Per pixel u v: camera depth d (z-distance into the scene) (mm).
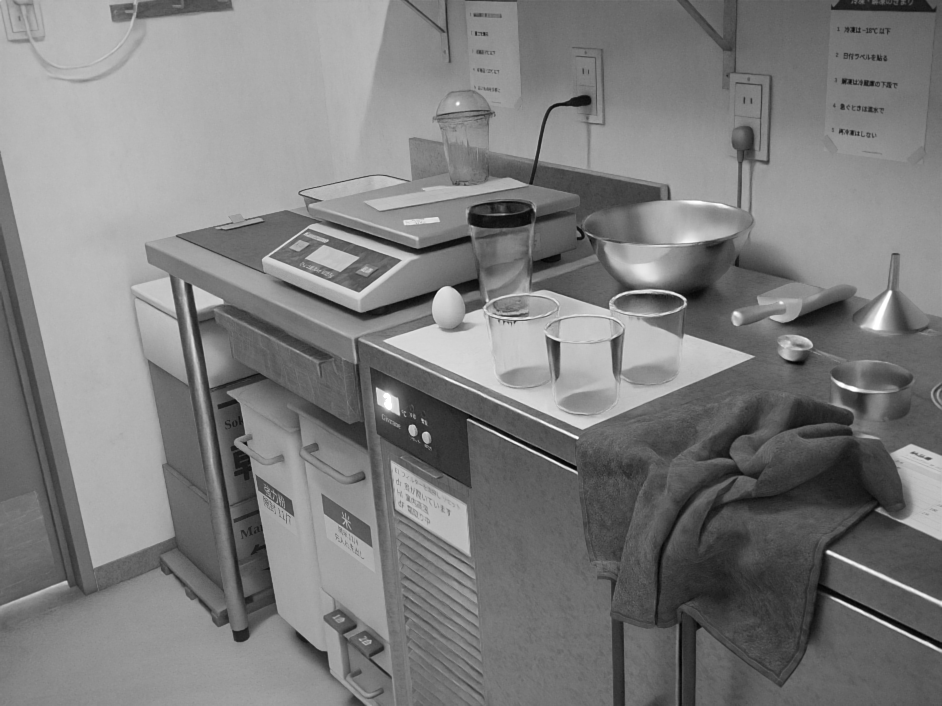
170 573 2529
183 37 2281
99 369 2352
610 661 1192
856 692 923
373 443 1543
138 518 2499
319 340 1524
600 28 1777
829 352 1299
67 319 2282
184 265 1845
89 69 2181
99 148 2233
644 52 1717
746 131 1575
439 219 1591
